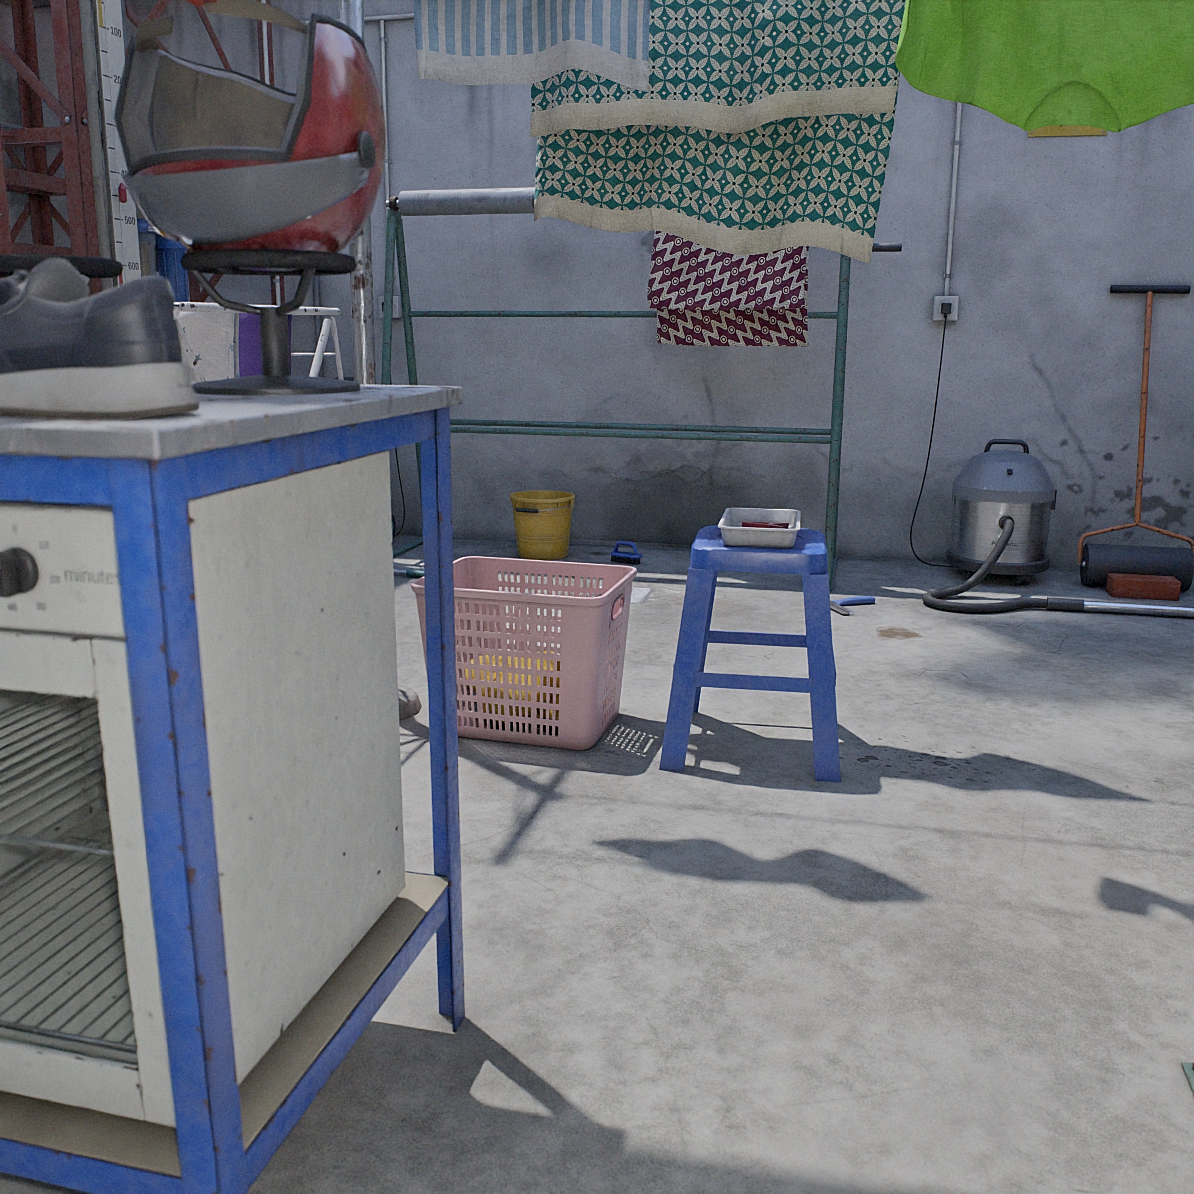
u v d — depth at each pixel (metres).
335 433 0.979
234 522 0.903
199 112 1.136
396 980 1.191
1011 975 1.505
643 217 2.432
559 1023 1.398
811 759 2.269
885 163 2.301
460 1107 1.243
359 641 1.147
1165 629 3.279
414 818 1.984
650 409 4.341
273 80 4.316
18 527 0.804
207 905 0.815
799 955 1.554
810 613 2.126
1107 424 3.959
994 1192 1.119
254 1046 0.982
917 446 4.133
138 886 0.852
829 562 3.757
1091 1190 1.121
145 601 0.748
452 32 1.950
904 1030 1.385
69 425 0.727
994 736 2.402
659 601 3.583
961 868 1.808
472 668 2.316
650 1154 1.173
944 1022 1.402
